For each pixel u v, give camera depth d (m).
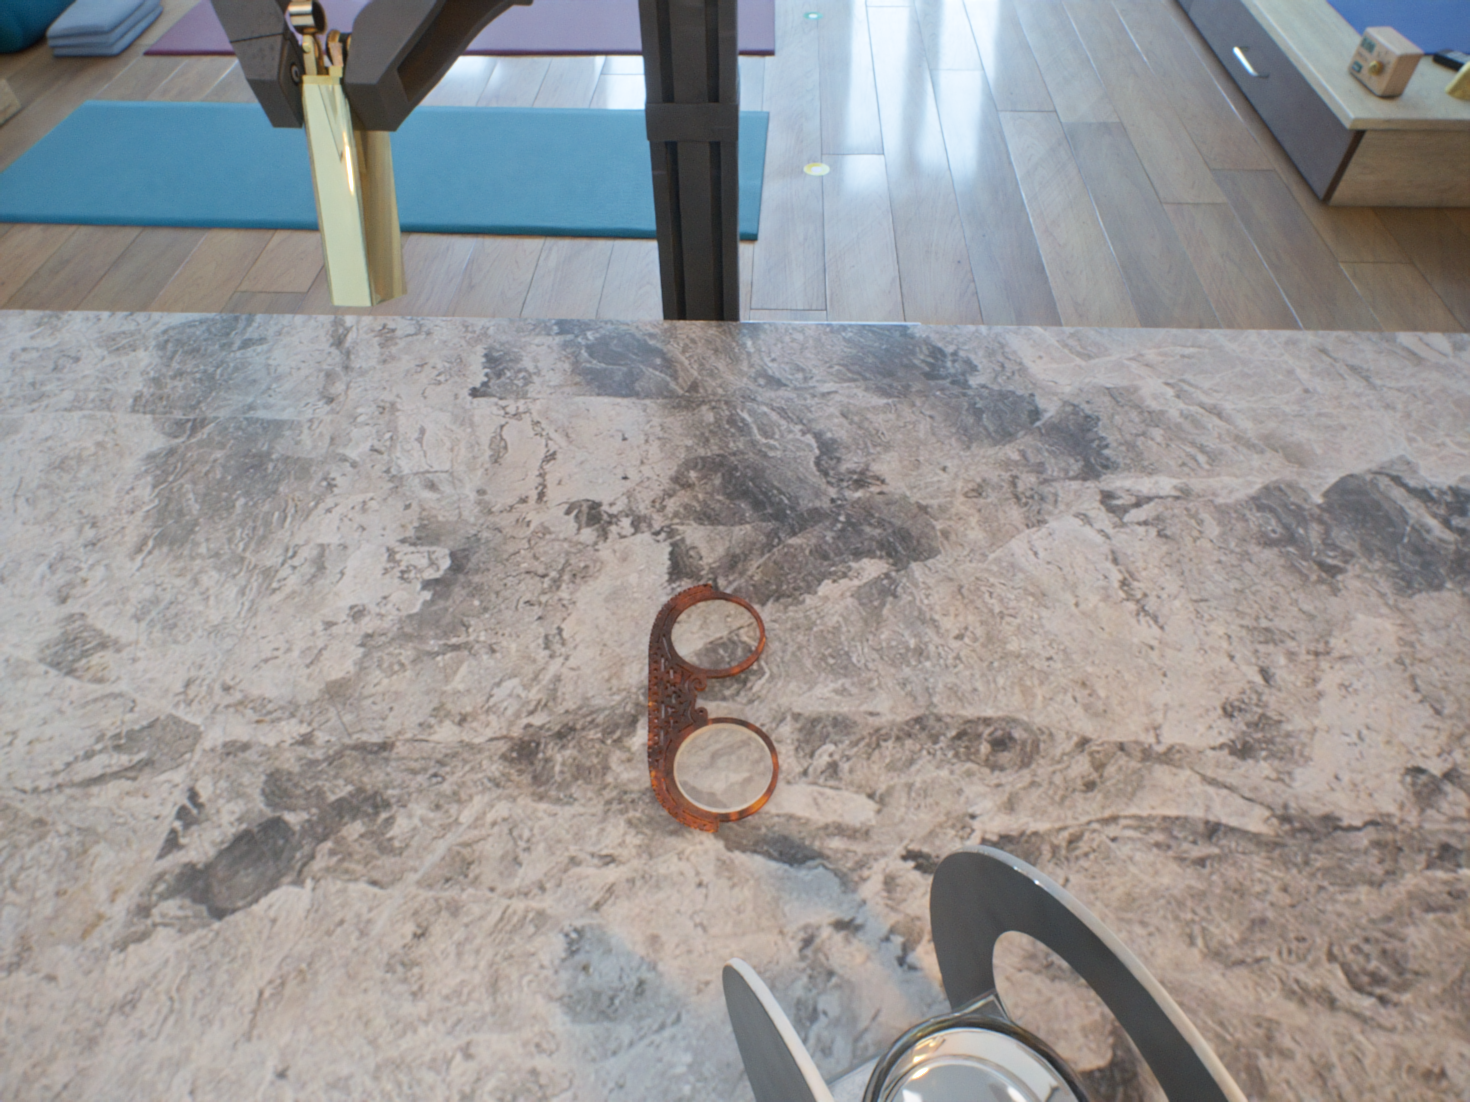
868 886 0.344
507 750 0.383
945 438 0.502
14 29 2.656
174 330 0.576
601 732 0.388
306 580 0.443
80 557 0.455
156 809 0.368
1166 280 1.882
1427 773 0.370
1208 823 0.358
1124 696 0.395
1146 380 0.532
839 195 2.121
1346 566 0.440
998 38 2.691
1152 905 0.338
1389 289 1.852
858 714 0.391
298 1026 0.315
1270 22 2.243
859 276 1.906
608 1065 0.306
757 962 0.327
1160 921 0.334
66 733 0.391
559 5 2.893
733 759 0.379
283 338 0.569
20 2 2.638
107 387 0.540
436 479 0.487
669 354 0.553
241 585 0.442
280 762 0.380
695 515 0.468
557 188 2.149
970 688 0.399
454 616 0.428
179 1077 0.306
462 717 0.393
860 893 0.342
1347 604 0.426
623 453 0.498
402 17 0.259
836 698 0.397
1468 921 0.333
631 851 0.354
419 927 0.336
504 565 0.448
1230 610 0.424
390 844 0.357
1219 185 2.128
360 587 0.440
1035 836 0.356
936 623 0.422
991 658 0.409
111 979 0.326
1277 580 0.435
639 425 0.512
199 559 0.453
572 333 0.568
